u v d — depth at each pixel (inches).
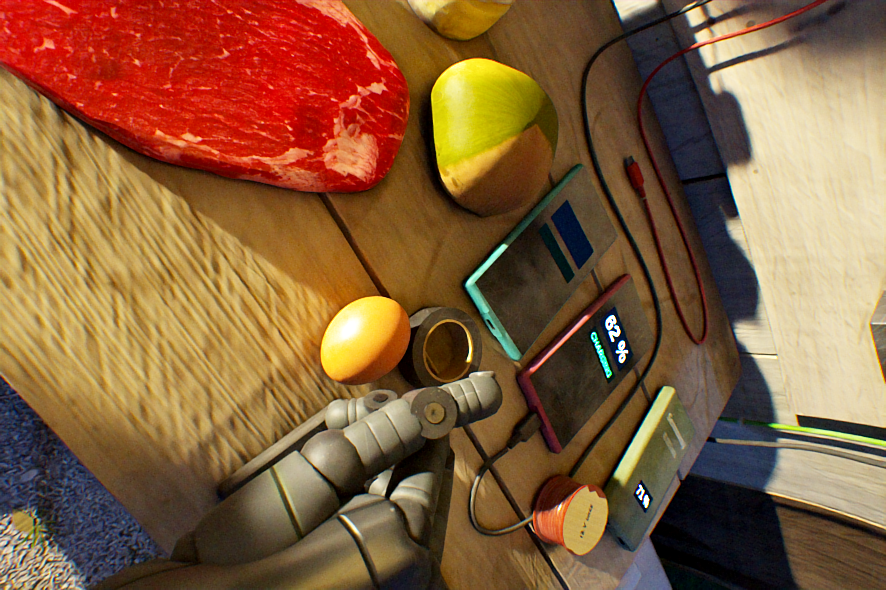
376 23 12.44
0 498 34.24
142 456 9.38
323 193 11.71
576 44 16.92
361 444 6.00
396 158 12.73
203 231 10.10
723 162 18.45
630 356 17.66
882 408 19.46
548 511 14.86
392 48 12.70
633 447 17.85
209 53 9.52
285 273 11.06
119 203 9.22
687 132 19.68
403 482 6.21
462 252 13.93
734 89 16.55
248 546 5.05
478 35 13.80
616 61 18.25
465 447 13.91
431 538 6.44
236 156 9.87
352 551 5.26
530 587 15.36
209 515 5.41
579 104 16.91
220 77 9.66
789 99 15.49
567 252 15.81
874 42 13.76
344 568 5.16
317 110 10.77
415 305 13.01
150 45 8.85
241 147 9.92
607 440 17.59
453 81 12.10
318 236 11.51
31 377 8.33
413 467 6.46
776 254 18.97
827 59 14.35
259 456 10.45
